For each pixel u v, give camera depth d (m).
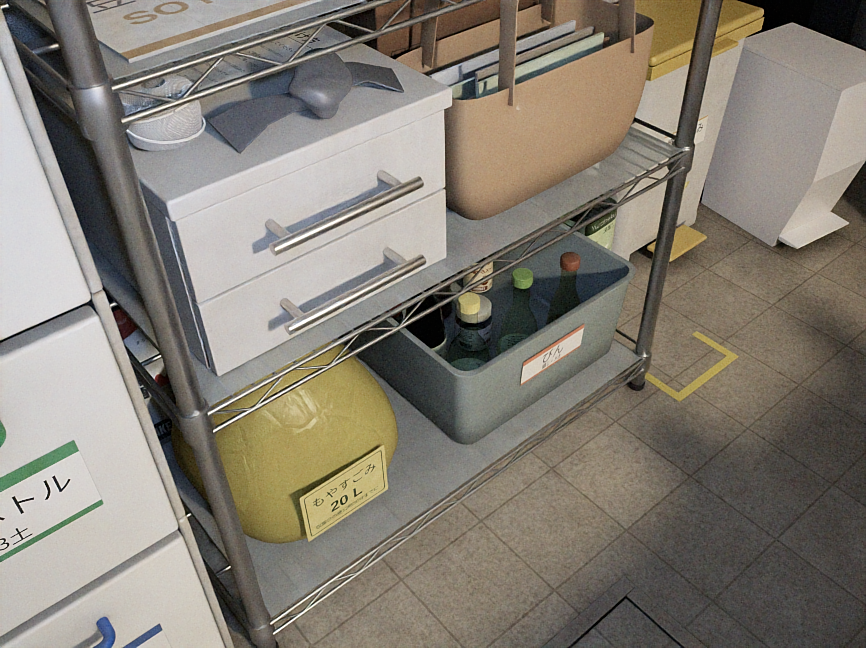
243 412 0.823
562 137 1.010
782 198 1.674
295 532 1.077
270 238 0.775
